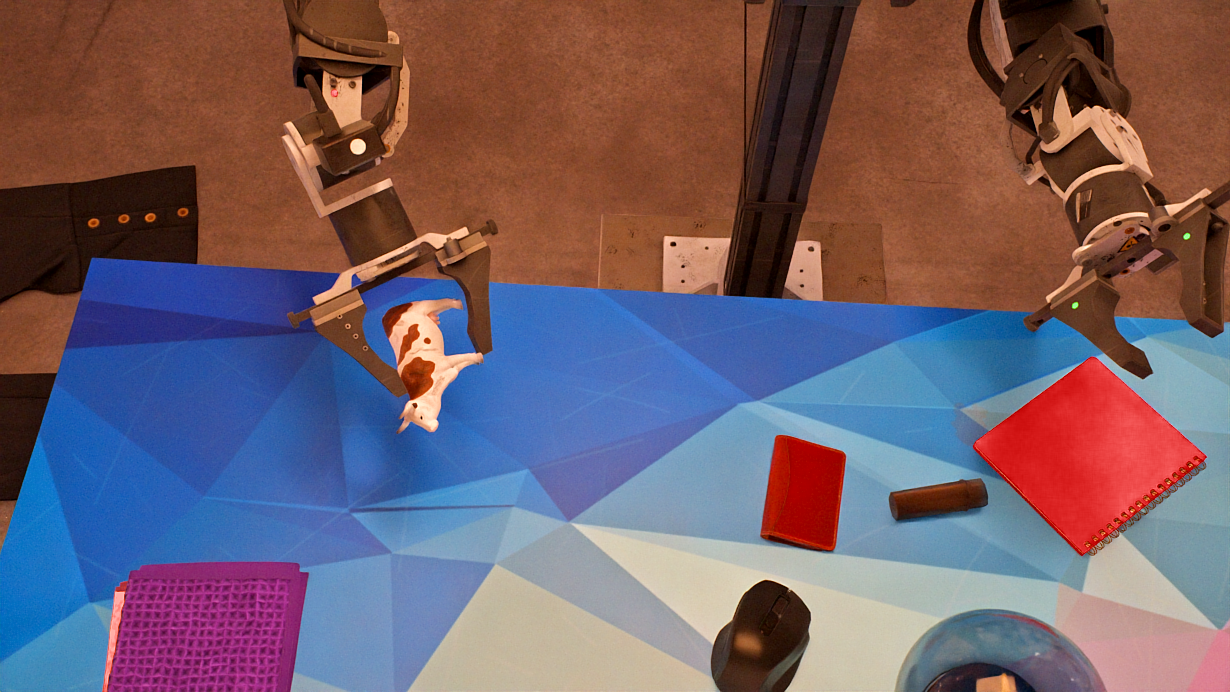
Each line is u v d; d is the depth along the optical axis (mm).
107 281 1290
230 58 2400
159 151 2299
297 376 1242
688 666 1112
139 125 2325
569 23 2450
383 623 1128
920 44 2429
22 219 2215
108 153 2295
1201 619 1138
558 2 2475
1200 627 1135
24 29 2423
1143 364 923
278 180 2273
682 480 1193
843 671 1112
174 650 1103
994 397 1237
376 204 988
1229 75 2392
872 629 1129
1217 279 911
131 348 1255
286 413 1223
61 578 1147
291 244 2210
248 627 1112
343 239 1000
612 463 1201
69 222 2212
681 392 1236
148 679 1092
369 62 956
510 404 1229
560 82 2383
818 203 2259
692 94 2372
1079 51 1026
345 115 968
